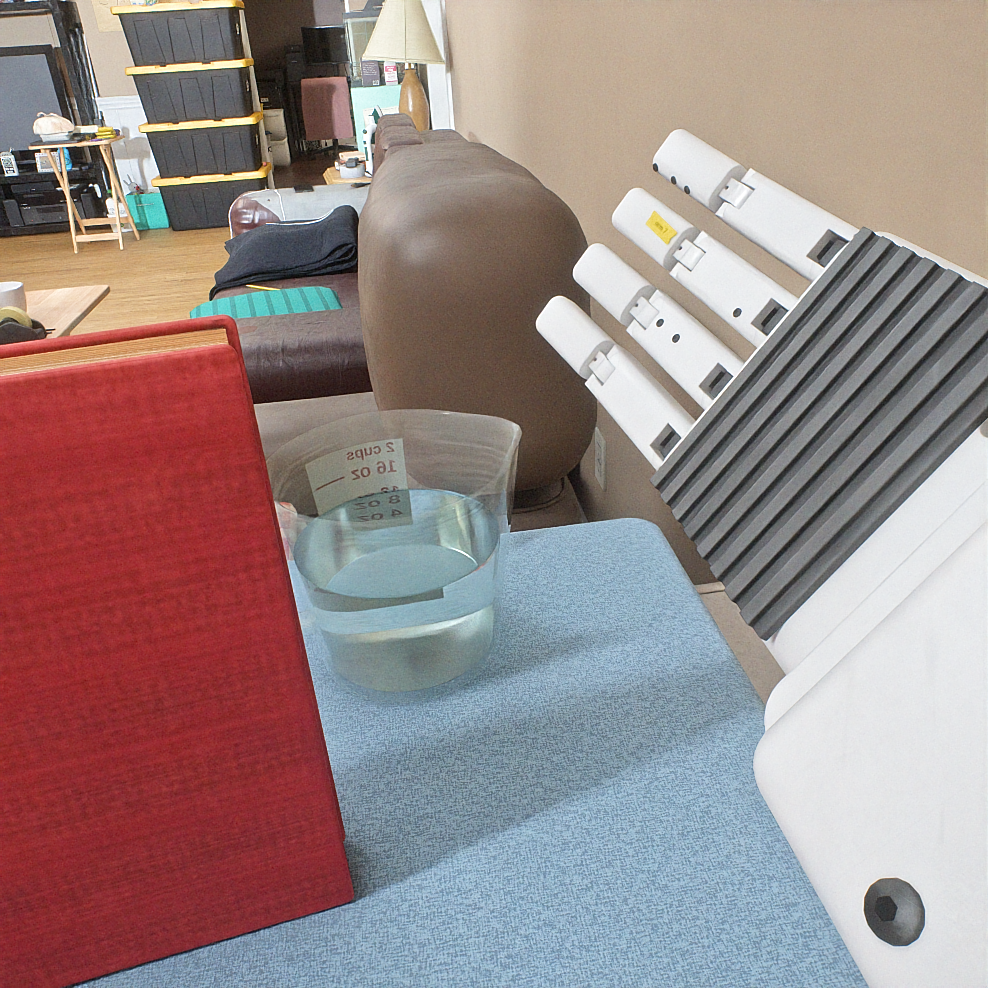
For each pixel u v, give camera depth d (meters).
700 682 0.389
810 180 0.776
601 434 1.750
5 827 0.244
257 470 0.217
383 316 0.763
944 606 0.088
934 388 0.148
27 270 5.175
